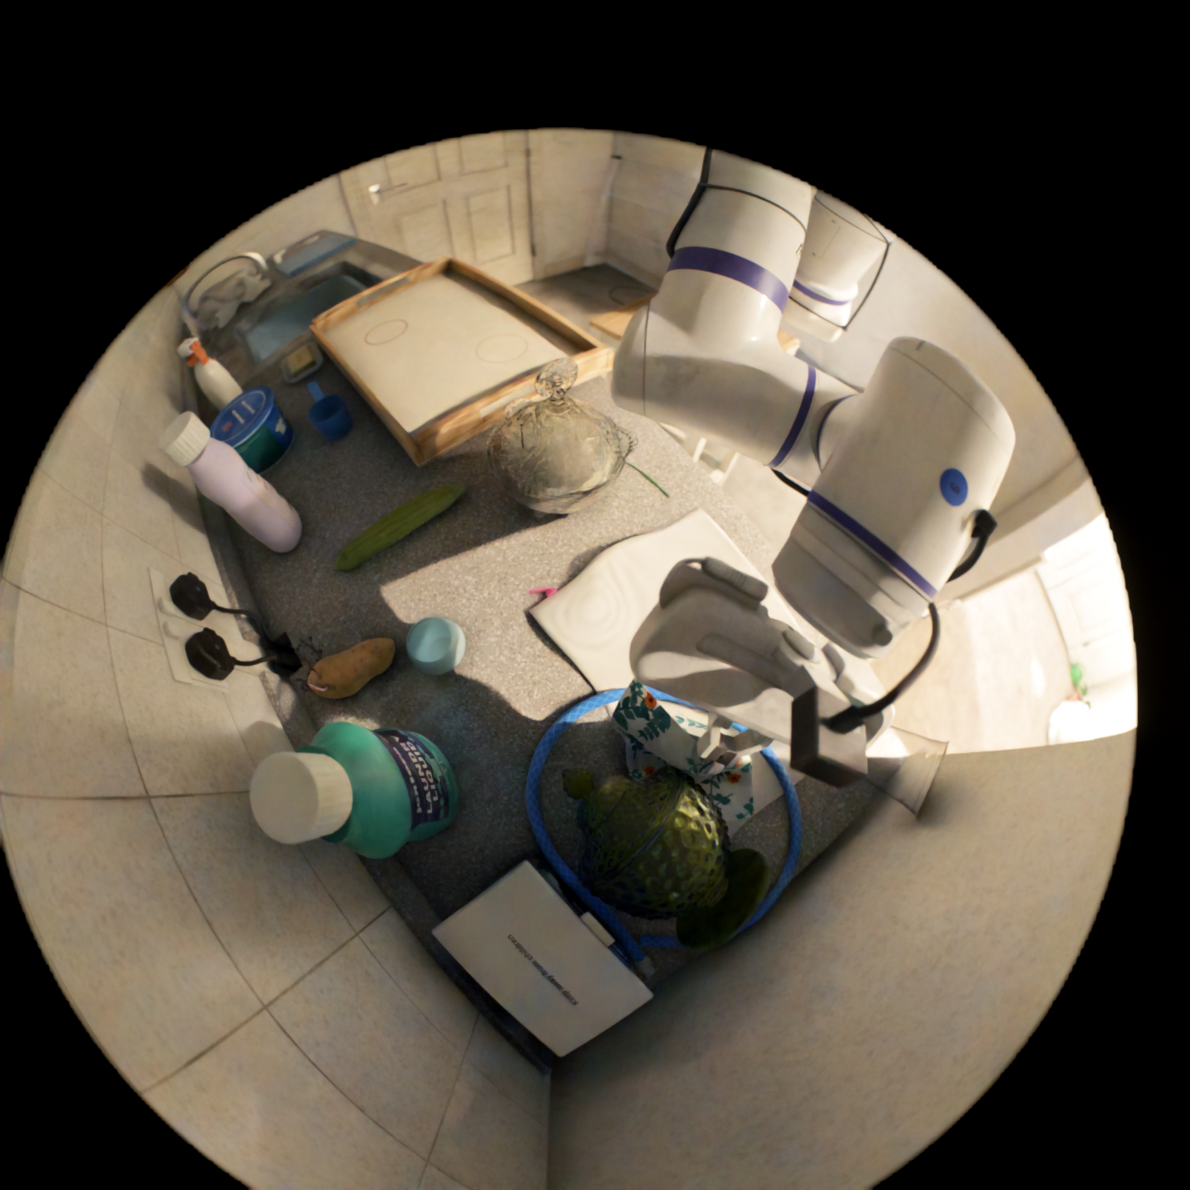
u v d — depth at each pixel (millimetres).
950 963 203
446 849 489
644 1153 226
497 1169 205
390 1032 269
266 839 305
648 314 233
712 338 226
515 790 497
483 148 539
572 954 373
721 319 216
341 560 503
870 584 192
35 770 99
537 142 550
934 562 170
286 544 512
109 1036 55
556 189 1033
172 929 158
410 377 539
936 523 157
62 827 109
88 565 199
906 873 346
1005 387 542
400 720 506
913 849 367
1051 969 86
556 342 547
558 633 518
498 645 517
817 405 230
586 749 502
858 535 186
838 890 419
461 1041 336
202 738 293
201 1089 90
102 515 228
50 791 109
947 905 259
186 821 225
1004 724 1400
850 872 430
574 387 565
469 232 1193
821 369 1321
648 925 477
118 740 191
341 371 580
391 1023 279
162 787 218
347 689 472
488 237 1269
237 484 375
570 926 376
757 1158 161
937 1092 102
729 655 267
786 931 425
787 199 117
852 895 391
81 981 63
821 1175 105
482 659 515
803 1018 283
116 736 190
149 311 257
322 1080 174
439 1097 245
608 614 508
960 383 108
